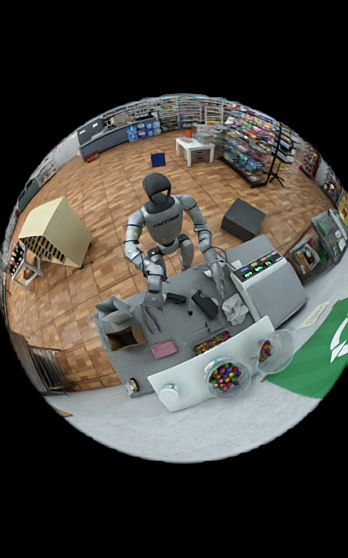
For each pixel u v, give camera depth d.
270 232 2.031
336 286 0.566
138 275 1.890
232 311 0.895
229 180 2.359
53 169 3.042
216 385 0.358
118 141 2.968
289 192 2.333
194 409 0.383
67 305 1.795
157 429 0.288
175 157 2.625
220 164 2.524
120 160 2.737
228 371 0.369
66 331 1.688
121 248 2.008
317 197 2.395
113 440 0.178
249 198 2.225
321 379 0.145
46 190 2.895
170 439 0.213
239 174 2.331
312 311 0.620
